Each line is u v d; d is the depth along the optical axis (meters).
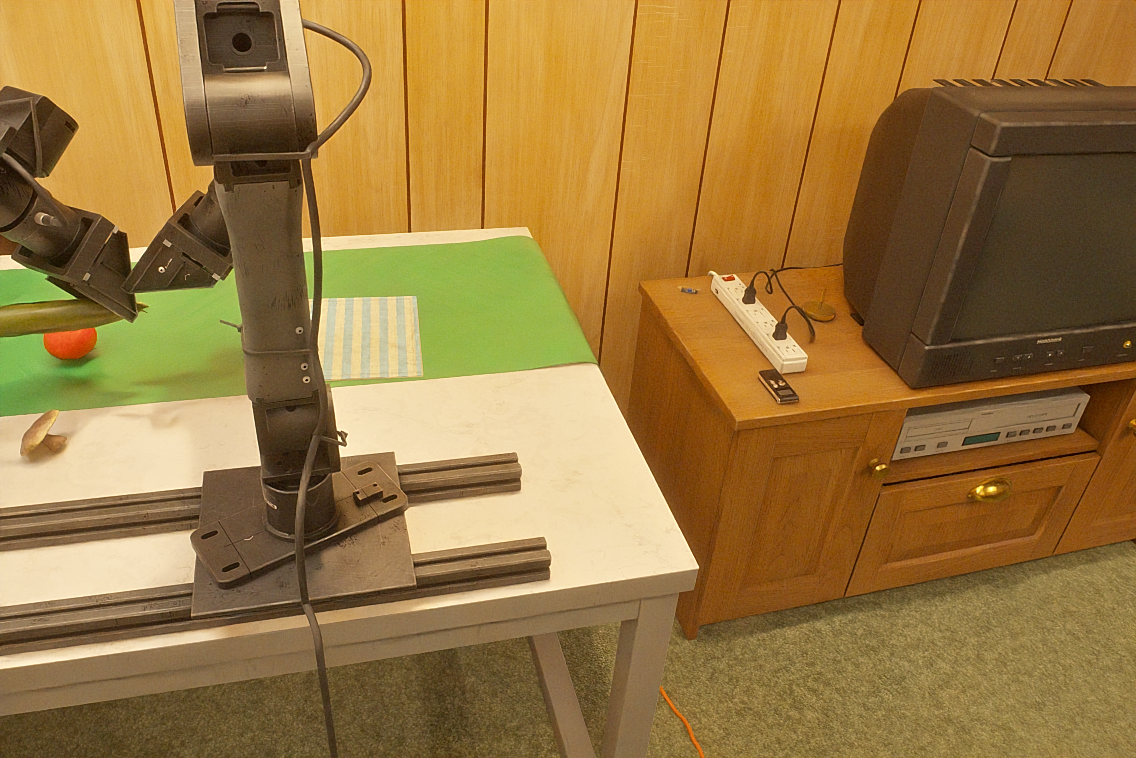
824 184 1.927
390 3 1.487
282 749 1.531
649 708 1.020
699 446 1.634
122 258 0.952
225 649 0.787
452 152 1.660
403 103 1.585
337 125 0.653
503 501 0.947
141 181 1.533
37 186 0.812
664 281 1.817
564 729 1.354
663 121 1.742
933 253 1.458
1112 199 1.439
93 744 1.510
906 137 1.511
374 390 1.091
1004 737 1.646
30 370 1.074
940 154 1.413
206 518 0.845
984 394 1.583
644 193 1.819
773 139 1.831
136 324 1.172
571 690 1.412
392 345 1.168
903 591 1.933
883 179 1.592
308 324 0.734
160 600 0.775
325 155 1.598
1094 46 1.920
